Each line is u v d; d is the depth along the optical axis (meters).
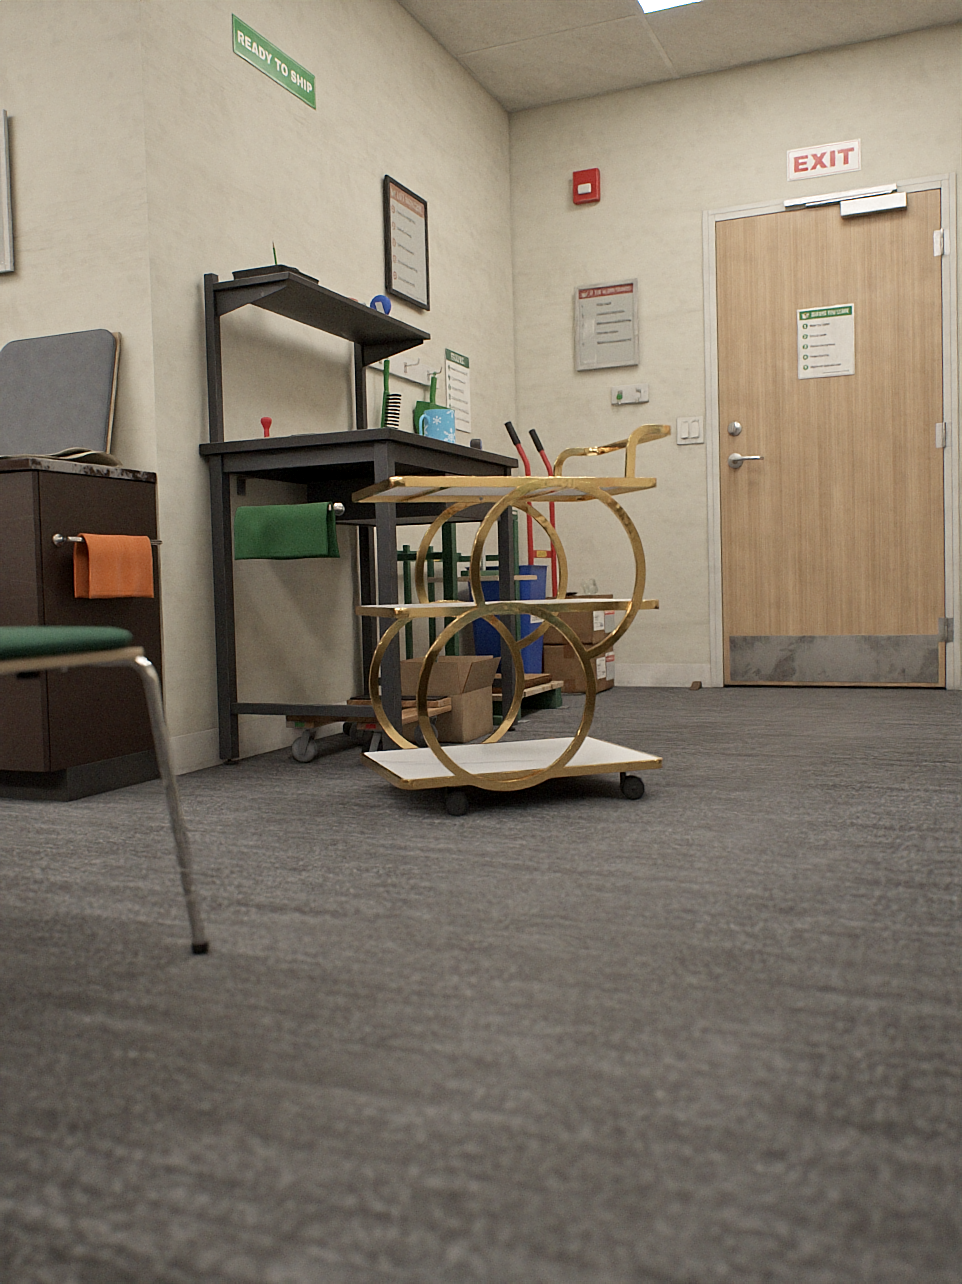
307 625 3.681
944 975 1.390
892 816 2.301
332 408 3.838
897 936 1.543
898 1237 0.845
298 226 3.652
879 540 4.789
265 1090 1.121
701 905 1.713
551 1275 0.810
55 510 2.673
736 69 4.937
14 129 3.139
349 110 3.962
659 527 5.165
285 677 3.559
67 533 2.708
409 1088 1.117
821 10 4.463
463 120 4.868
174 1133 1.037
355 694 3.965
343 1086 1.126
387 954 1.524
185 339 3.117
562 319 5.298
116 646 1.427
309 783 2.870
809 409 4.875
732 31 4.616
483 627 4.670
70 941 1.618
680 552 5.132
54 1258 0.847
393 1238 0.861
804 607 4.921
